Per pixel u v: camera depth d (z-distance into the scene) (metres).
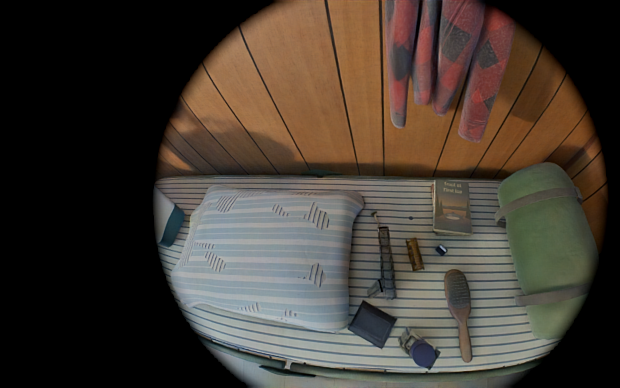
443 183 0.633
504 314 0.487
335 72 0.446
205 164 0.781
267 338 0.473
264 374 0.767
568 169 0.674
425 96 0.325
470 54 0.262
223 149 0.696
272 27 0.347
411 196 0.663
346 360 0.453
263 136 0.638
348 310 0.479
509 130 0.571
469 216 0.578
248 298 0.428
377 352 0.458
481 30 0.248
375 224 0.618
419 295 0.522
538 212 0.423
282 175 0.773
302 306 0.425
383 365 0.447
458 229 0.560
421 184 0.686
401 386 0.753
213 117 0.557
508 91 0.459
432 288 0.527
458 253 0.567
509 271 0.539
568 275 0.343
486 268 0.546
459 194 0.613
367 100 0.514
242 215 0.517
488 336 0.464
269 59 0.411
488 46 0.251
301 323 0.424
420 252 0.573
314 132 0.621
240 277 0.439
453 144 0.643
